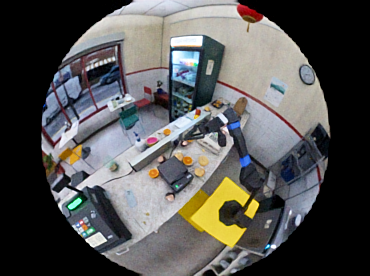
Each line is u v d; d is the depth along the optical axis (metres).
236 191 0.598
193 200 1.275
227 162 1.809
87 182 0.447
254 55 0.823
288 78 0.623
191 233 0.904
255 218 0.762
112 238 0.186
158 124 2.378
